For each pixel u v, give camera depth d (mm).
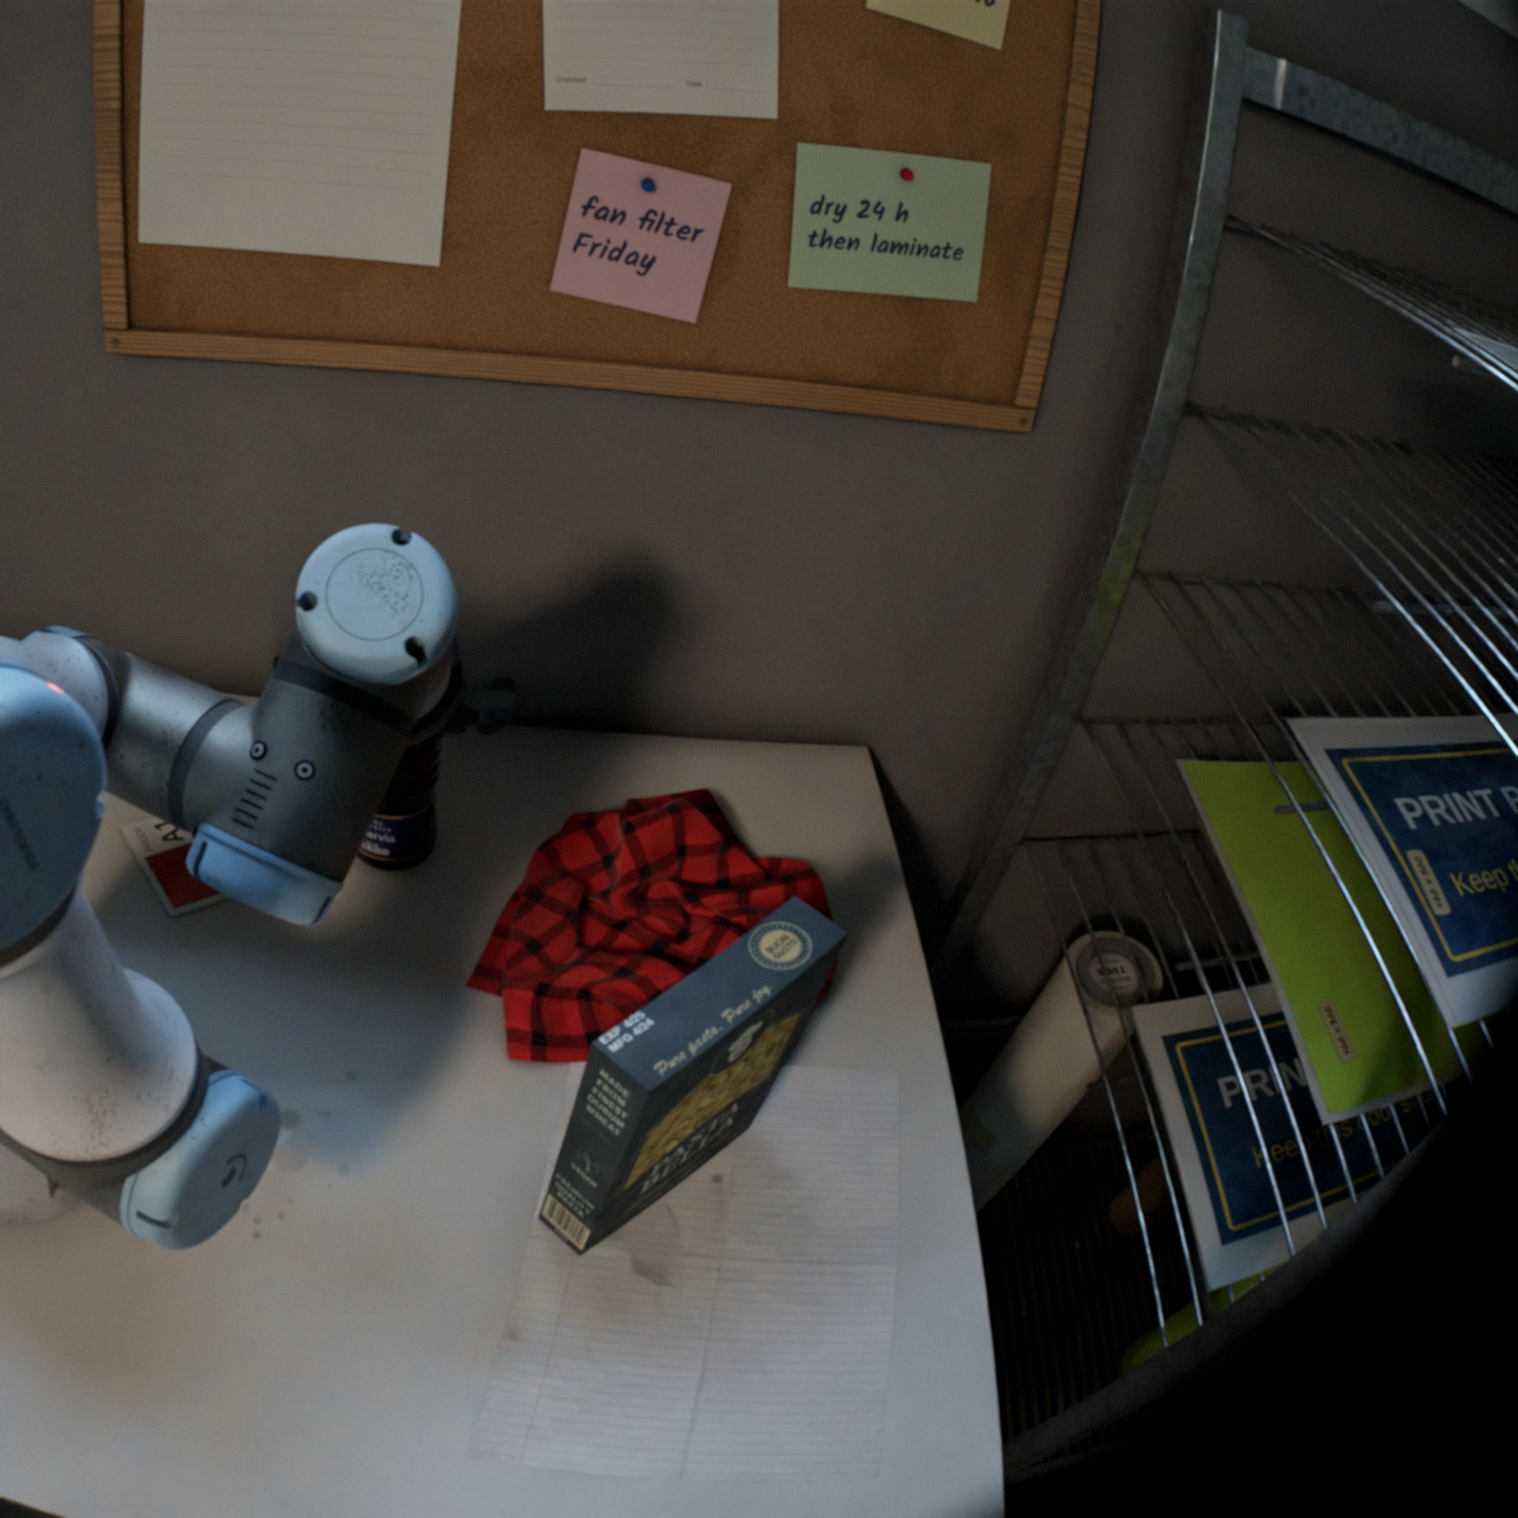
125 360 813
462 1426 374
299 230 740
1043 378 712
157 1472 333
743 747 878
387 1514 322
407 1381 399
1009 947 997
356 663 423
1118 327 702
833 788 829
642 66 663
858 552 812
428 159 709
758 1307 431
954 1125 528
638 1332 424
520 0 655
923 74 638
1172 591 790
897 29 628
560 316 747
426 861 758
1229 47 556
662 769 854
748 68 654
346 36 678
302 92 697
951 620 828
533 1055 597
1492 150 552
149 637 925
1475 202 579
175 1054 359
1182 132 628
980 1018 1056
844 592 828
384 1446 361
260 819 415
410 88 689
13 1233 457
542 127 691
